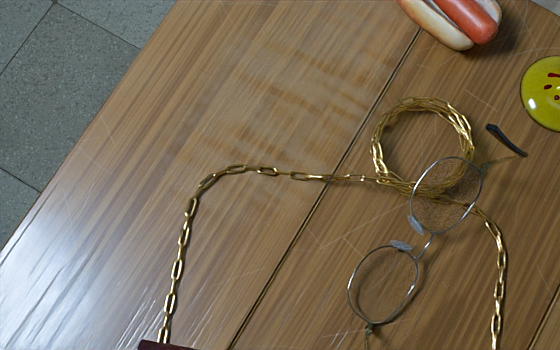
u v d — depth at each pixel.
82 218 0.487
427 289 0.472
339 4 0.527
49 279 0.477
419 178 0.492
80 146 0.501
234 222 0.485
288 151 0.498
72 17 1.356
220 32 0.522
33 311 0.471
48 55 1.336
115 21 1.352
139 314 0.470
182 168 0.496
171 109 0.507
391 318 0.467
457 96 0.507
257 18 0.525
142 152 0.499
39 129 1.297
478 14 0.481
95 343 0.465
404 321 0.467
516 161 0.494
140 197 0.491
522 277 0.473
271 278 0.483
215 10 0.527
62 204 0.490
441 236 0.481
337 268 0.476
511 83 0.510
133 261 0.479
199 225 0.485
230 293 0.473
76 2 1.364
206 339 0.465
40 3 1.365
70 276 0.477
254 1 0.529
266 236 0.482
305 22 0.524
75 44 1.341
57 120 1.302
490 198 0.488
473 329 0.465
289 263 0.478
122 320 0.469
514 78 0.511
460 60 0.515
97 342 0.465
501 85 0.509
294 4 0.528
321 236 0.482
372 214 0.486
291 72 0.513
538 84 0.500
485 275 0.474
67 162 0.498
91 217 0.487
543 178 0.491
